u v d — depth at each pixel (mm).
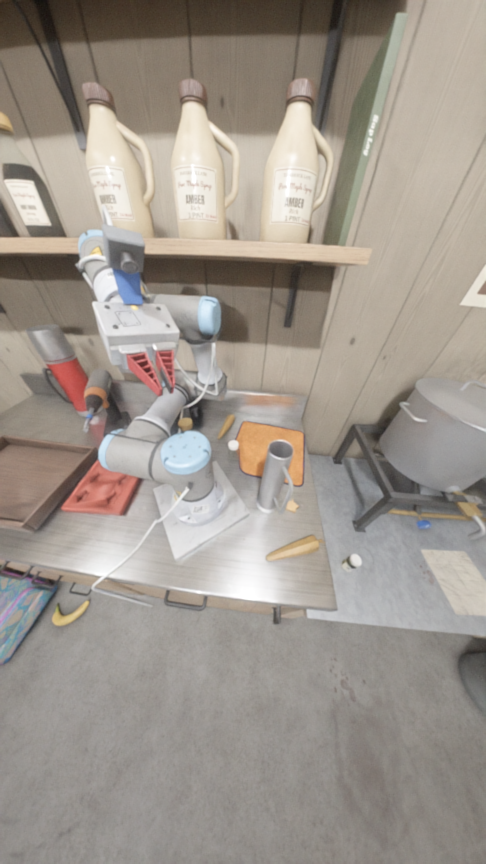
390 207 390
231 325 587
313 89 249
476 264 432
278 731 676
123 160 298
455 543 635
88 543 396
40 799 556
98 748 631
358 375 650
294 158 272
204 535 406
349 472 860
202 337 351
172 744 646
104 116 277
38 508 410
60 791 568
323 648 848
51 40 295
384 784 600
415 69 287
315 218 415
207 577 363
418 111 311
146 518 445
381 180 368
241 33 282
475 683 723
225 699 729
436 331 535
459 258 429
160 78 315
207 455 331
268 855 513
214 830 537
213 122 342
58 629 852
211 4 269
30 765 598
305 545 389
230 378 710
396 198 381
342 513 711
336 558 594
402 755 642
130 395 783
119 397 796
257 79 308
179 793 578
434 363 595
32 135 368
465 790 592
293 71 300
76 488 472
